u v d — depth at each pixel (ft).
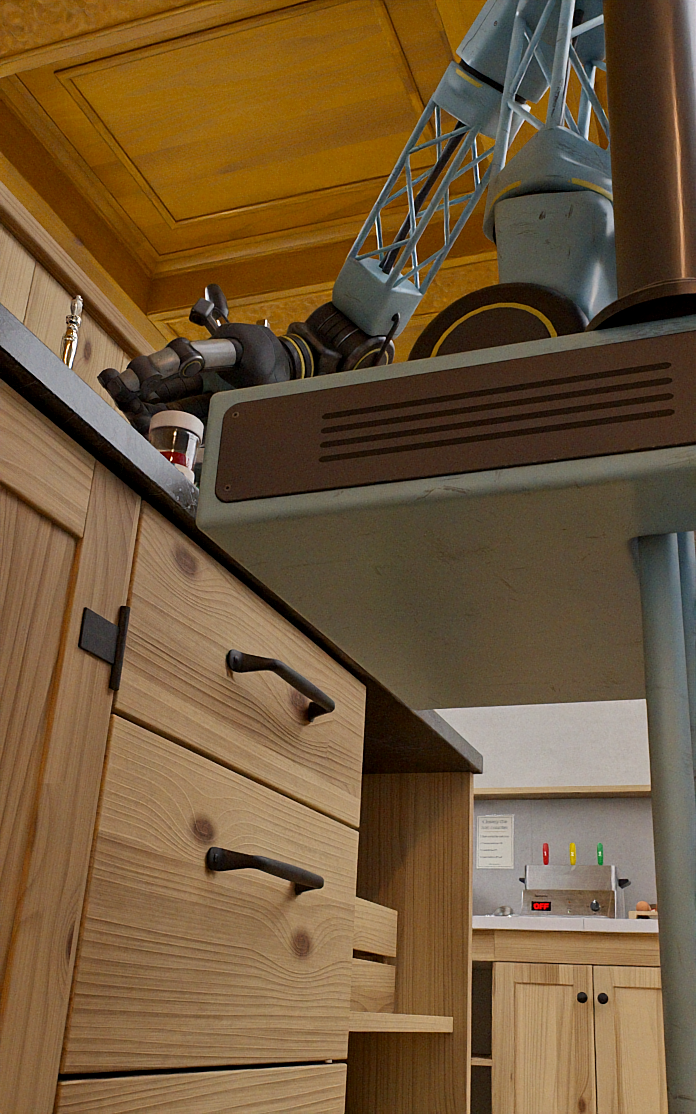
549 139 2.552
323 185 10.964
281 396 1.788
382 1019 4.080
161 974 2.511
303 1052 3.217
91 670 2.351
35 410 2.242
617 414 1.551
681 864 1.508
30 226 5.526
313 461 1.710
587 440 1.552
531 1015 11.323
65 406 2.270
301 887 3.215
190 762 2.726
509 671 2.384
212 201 11.266
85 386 2.343
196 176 10.938
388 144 10.403
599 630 2.108
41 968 2.103
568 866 12.762
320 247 11.601
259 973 2.988
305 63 9.565
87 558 2.374
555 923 11.459
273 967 3.075
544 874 12.820
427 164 10.620
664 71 1.785
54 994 2.133
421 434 1.657
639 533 1.686
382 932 4.913
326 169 10.754
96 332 6.177
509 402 1.623
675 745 1.572
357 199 11.127
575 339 1.630
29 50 8.796
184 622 2.760
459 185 10.865
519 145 9.461
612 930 11.241
